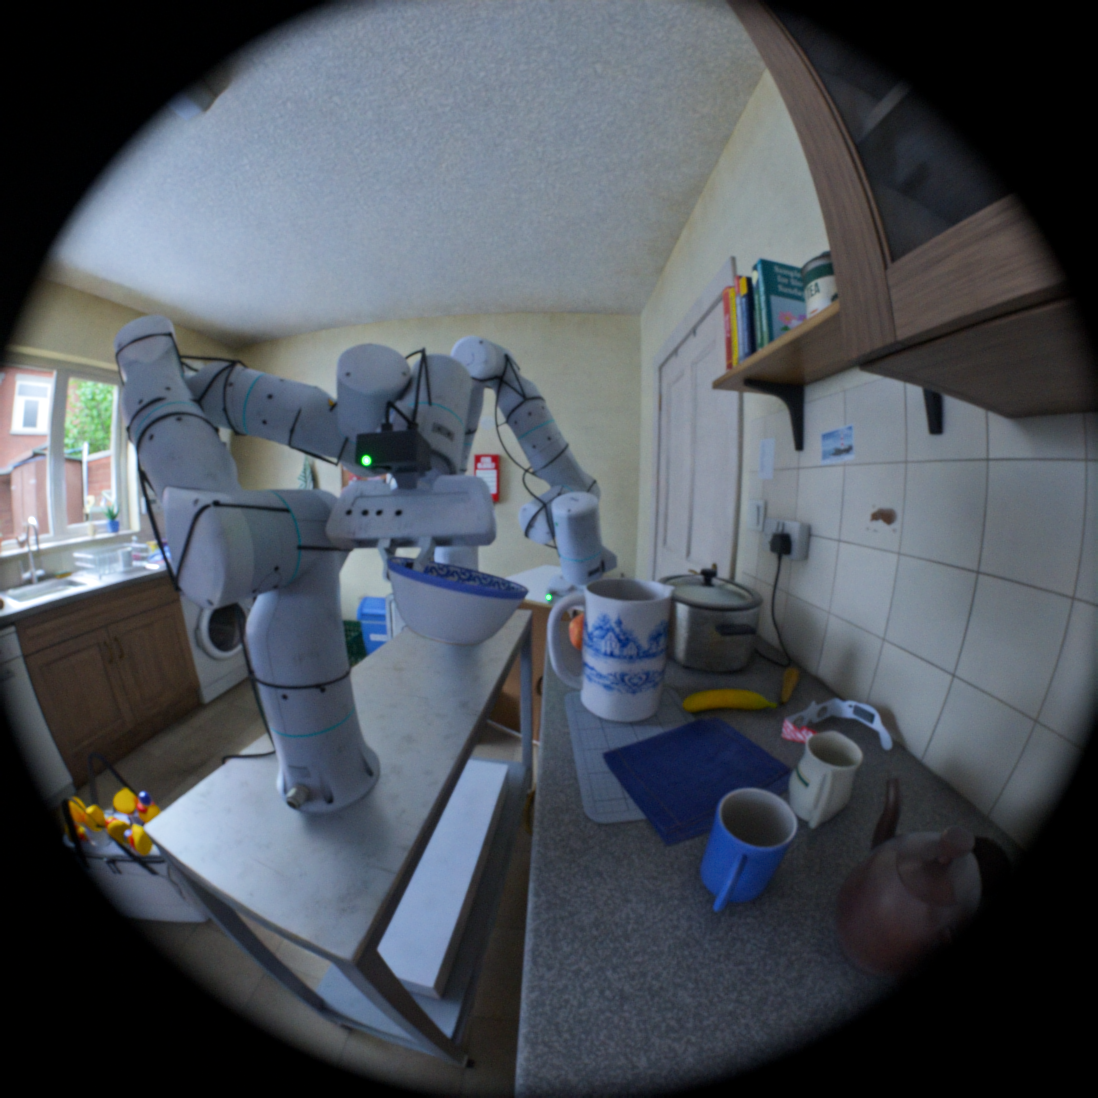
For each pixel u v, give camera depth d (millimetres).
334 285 1714
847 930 141
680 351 1530
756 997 133
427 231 1365
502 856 865
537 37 466
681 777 420
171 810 272
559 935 223
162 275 1104
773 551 756
